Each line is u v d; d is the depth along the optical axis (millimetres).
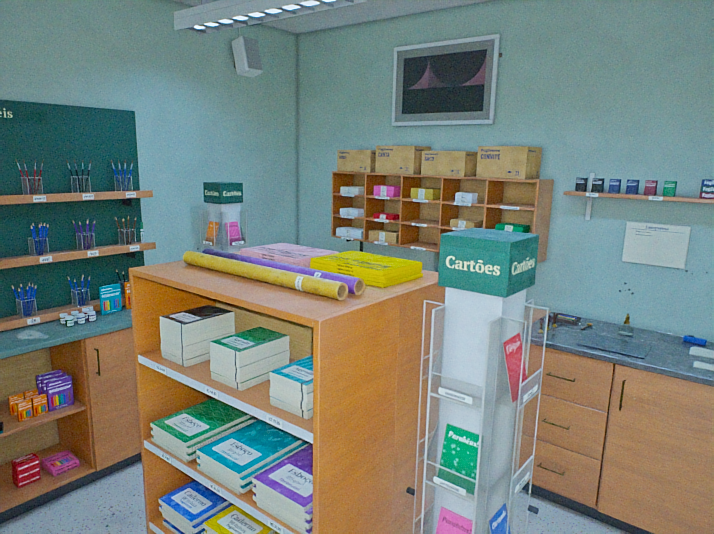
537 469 2800
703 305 2722
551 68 3008
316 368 1287
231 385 1591
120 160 3169
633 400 2452
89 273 3122
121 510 2706
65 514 2667
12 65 2686
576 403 2620
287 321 1814
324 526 1394
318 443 1324
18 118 2722
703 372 2307
